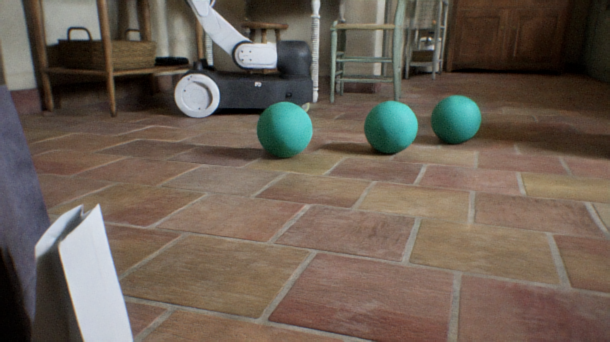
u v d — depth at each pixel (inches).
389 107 66.57
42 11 92.24
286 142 62.57
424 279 33.62
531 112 109.73
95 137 75.51
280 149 63.25
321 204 48.01
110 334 21.79
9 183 24.14
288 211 45.88
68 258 18.84
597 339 27.68
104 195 49.43
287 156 64.85
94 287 20.86
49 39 97.86
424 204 48.68
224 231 40.98
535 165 64.54
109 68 90.28
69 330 20.15
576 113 108.88
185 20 140.11
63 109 100.19
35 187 26.35
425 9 178.93
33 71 95.10
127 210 45.47
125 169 58.72
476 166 63.70
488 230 42.46
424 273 34.47
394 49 115.87
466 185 55.29
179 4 136.82
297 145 63.36
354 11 137.89
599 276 34.86
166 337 26.80
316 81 119.27
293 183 54.66
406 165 63.41
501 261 36.69
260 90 97.49
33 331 18.99
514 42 215.10
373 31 137.75
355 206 47.81
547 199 51.00
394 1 178.93
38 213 26.49
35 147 68.53
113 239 39.13
